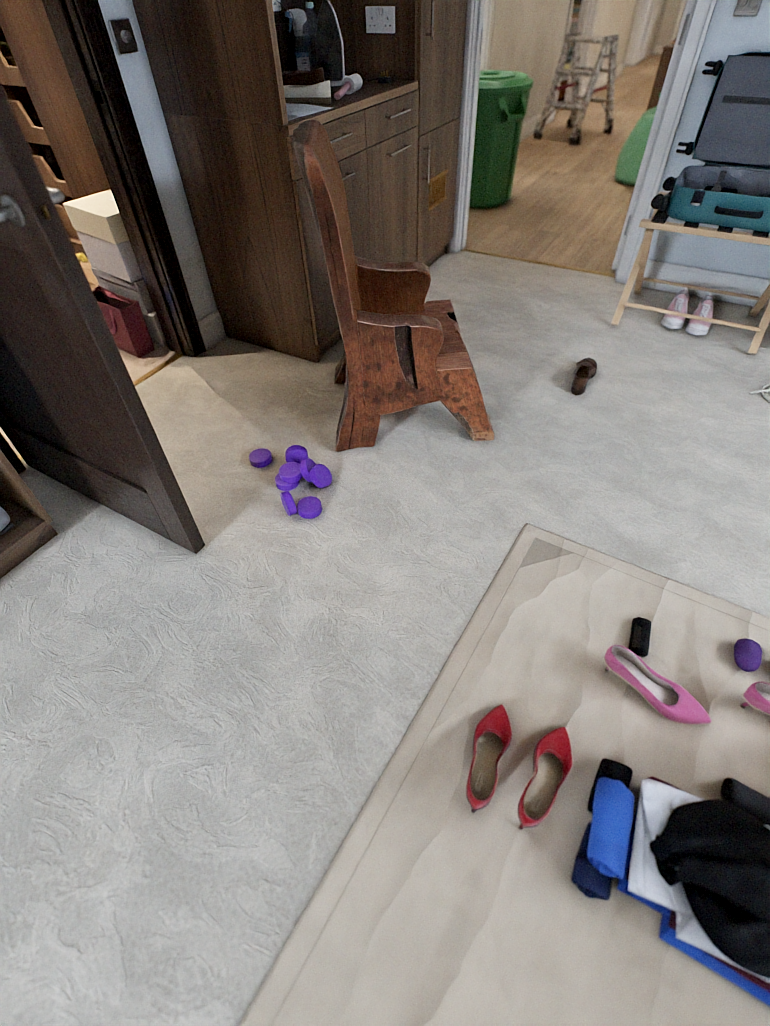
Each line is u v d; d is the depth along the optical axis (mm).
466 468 1925
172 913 1044
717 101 2214
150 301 2483
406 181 2560
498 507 1785
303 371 2413
